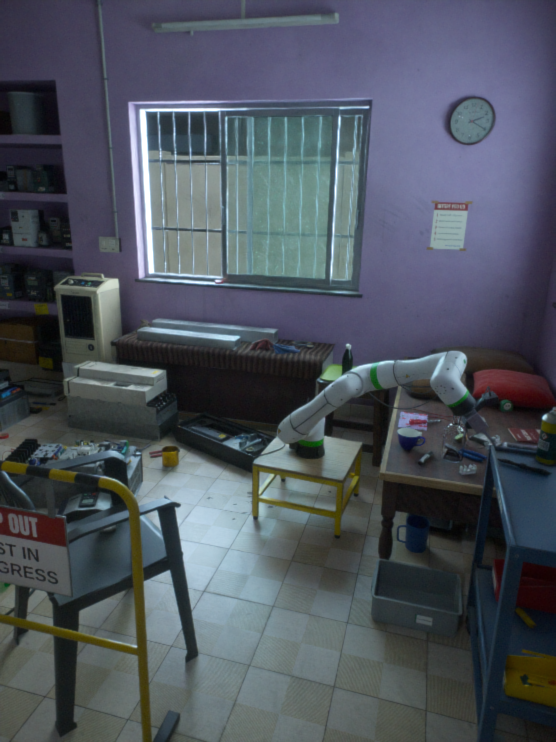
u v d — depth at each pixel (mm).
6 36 4095
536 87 3315
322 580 2428
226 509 2949
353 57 3525
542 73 3289
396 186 3673
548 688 1504
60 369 4747
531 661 1609
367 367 2522
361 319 3993
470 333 3819
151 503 1784
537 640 1743
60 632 1560
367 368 2516
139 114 4098
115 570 1824
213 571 2469
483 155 3488
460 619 2230
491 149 3467
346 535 2750
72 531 1628
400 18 3398
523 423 2831
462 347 3668
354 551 2629
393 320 3934
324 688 1907
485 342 3809
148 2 3762
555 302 3301
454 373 2188
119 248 4312
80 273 4504
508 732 1778
